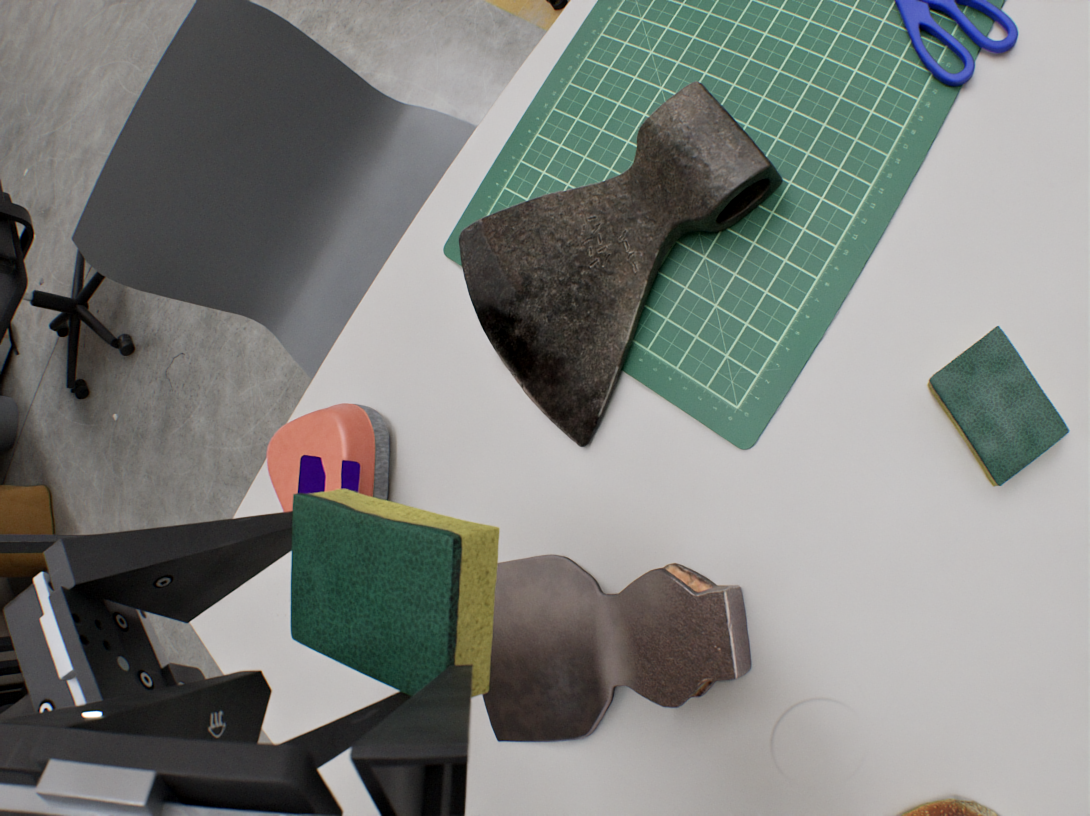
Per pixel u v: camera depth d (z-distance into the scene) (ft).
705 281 1.622
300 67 2.889
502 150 1.902
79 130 7.934
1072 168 1.268
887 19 1.466
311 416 1.874
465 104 5.025
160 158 2.710
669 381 1.639
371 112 3.242
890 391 1.429
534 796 1.689
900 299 1.434
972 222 1.371
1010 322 1.322
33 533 6.837
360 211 3.399
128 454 6.473
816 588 1.458
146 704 0.450
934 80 1.411
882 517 1.412
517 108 1.906
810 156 1.535
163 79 2.527
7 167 9.105
